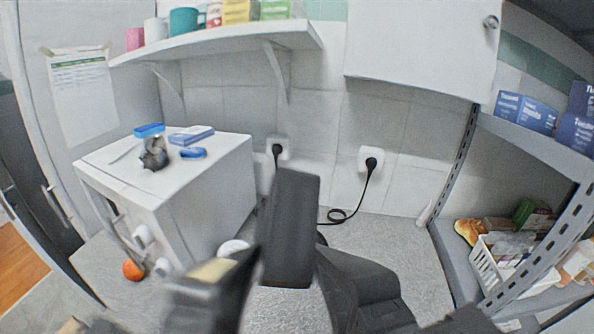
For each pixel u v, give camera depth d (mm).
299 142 607
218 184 395
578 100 113
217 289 54
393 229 566
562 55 223
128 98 498
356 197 647
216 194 391
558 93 279
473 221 488
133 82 501
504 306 183
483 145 457
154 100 621
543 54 259
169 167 331
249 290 93
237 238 507
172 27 335
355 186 630
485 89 284
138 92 535
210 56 540
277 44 379
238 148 465
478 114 386
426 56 298
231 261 82
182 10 319
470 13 227
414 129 503
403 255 466
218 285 56
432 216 579
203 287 54
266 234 116
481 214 554
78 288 504
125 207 255
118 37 381
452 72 295
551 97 298
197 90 605
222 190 414
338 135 569
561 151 136
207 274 62
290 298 357
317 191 132
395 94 476
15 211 260
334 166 616
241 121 620
